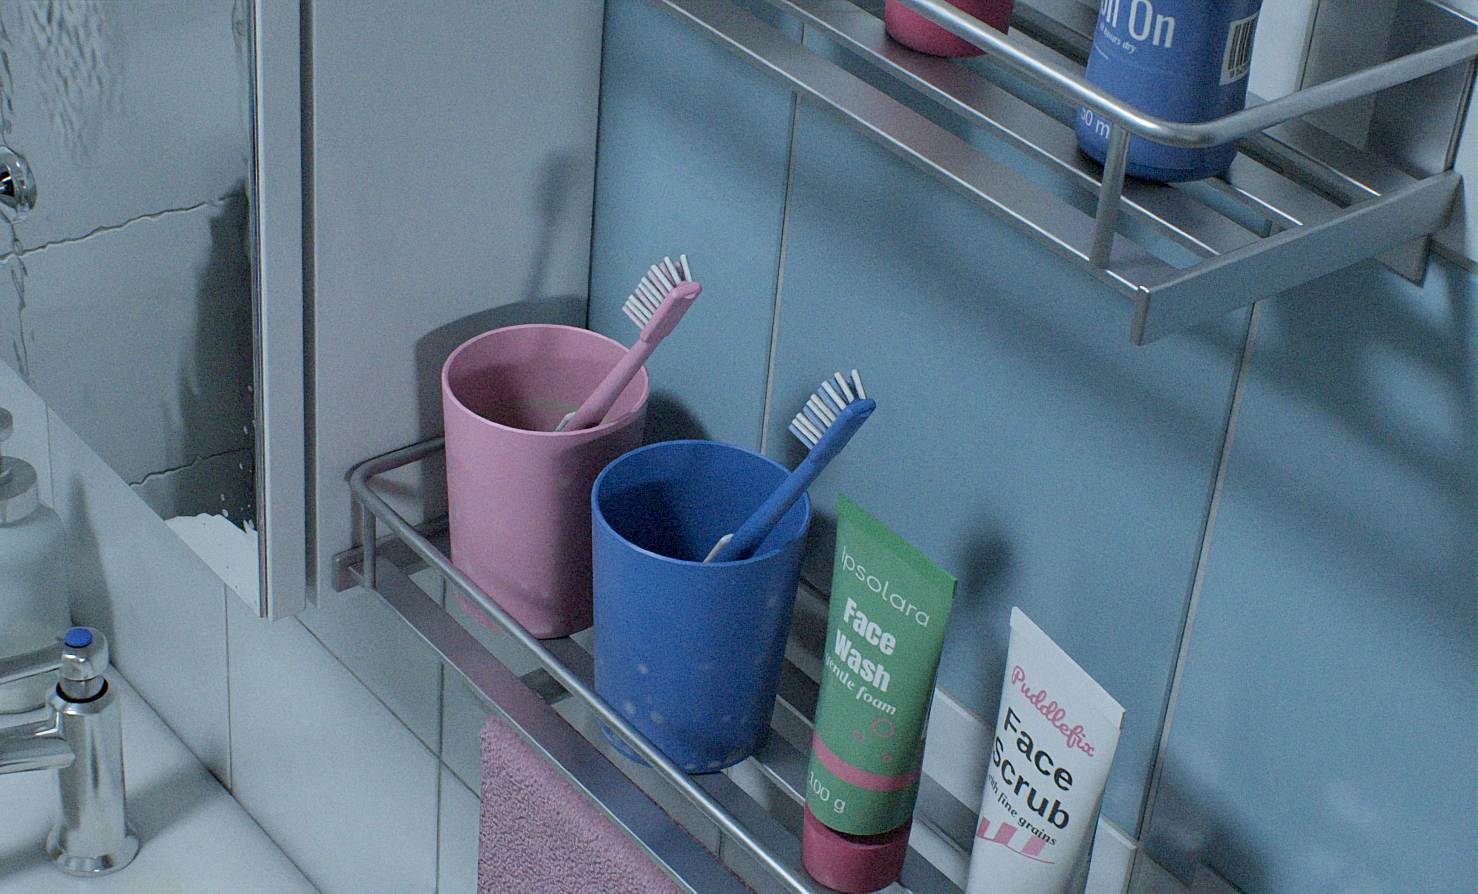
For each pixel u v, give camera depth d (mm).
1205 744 837
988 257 849
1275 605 794
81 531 1543
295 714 1381
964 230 855
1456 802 761
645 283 884
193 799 1466
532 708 960
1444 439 724
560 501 954
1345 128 720
